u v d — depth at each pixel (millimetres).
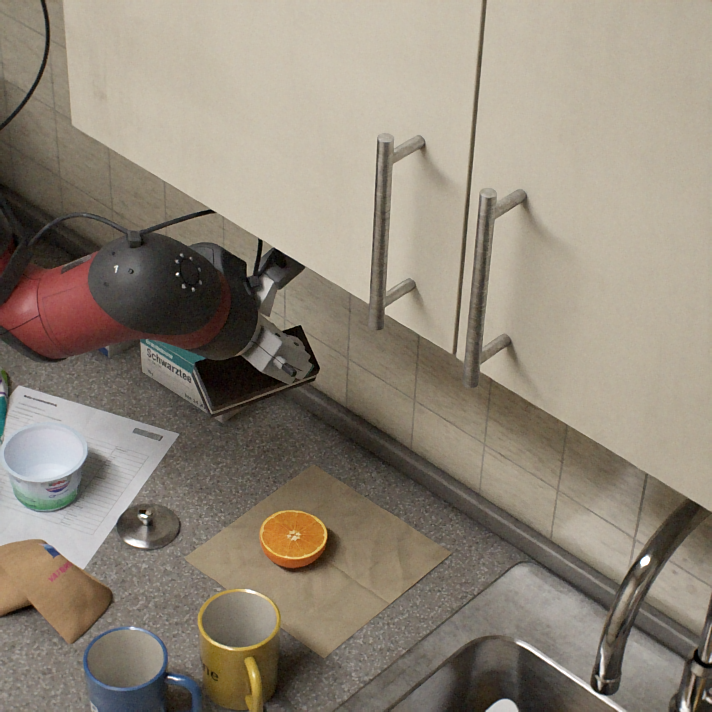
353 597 1920
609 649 1530
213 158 1497
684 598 1849
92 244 2332
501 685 1920
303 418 2134
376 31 1290
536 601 1922
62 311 1686
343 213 1411
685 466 1273
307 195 1432
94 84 1569
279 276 1798
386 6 1271
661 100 1136
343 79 1338
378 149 1278
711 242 1161
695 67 1105
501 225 1292
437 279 1369
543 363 1329
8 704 1794
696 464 1265
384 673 1837
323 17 1322
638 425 1288
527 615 1906
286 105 1399
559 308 1290
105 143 1599
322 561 1956
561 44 1173
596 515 1886
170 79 1488
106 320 1674
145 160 1568
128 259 1649
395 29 1275
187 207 2149
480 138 1266
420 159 1320
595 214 1222
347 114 1354
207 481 2047
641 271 1217
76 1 1531
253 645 1741
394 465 2070
